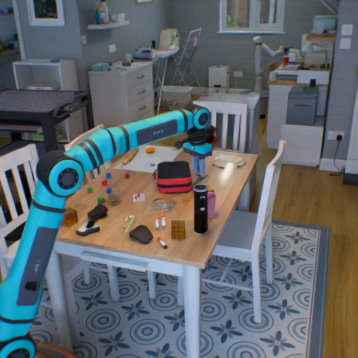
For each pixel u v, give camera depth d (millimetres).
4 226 2269
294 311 2457
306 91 4270
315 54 5534
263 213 2111
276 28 6845
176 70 6826
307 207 3598
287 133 4335
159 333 2330
